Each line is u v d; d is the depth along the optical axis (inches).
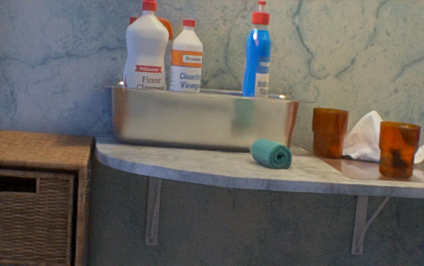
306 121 65.52
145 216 64.71
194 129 58.02
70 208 49.64
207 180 48.37
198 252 65.75
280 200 66.13
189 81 58.29
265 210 66.06
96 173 63.66
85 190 53.84
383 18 65.25
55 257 49.93
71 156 51.75
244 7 63.51
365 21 65.06
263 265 66.71
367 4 64.89
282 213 66.31
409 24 65.64
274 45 64.27
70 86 62.42
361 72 65.61
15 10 60.99
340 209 66.99
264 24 58.76
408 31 65.71
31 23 61.31
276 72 64.60
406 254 68.46
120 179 64.00
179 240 65.38
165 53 63.13
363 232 66.05
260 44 58.47
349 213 67.16
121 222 64.50
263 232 66.30
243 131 58.54
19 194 49.00
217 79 64.00
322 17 64.51
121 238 64.68
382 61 65.74
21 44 61.42
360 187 49.30
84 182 49.36
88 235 63.52
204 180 48.42
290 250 66.86
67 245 50.00
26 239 49.43
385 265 68.31
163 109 57.37
